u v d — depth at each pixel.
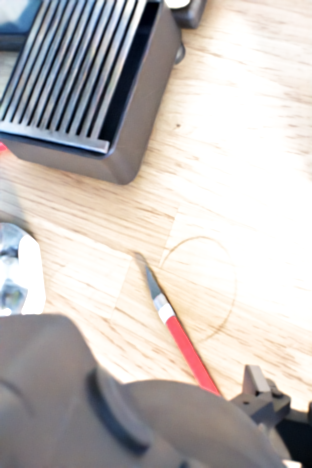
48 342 0.068
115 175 0.408
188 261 0.390
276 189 0.376
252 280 0.364
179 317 0.380
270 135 0.390
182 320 0.379
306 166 0.371
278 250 0.362
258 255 0.368
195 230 0.395
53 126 0.416
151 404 0.118
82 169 0.427
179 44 0.439
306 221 0.359
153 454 0.076
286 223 0.365
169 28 0.422
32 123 0.428
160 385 0.130
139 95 0.403
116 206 0.432
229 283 0.371
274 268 0.360
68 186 0.461
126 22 0.416
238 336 0.357
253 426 0.129
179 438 0.103
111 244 0.424
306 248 0.354
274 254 0.363
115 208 0.432
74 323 0.083
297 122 0.383
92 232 0.435
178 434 0.104
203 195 0.400
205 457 0.098
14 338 0.067
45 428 0.052
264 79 0.406
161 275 0.396
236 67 0.421
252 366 0.249
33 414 0.051
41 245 0.455
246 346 0.353
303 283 0.348
